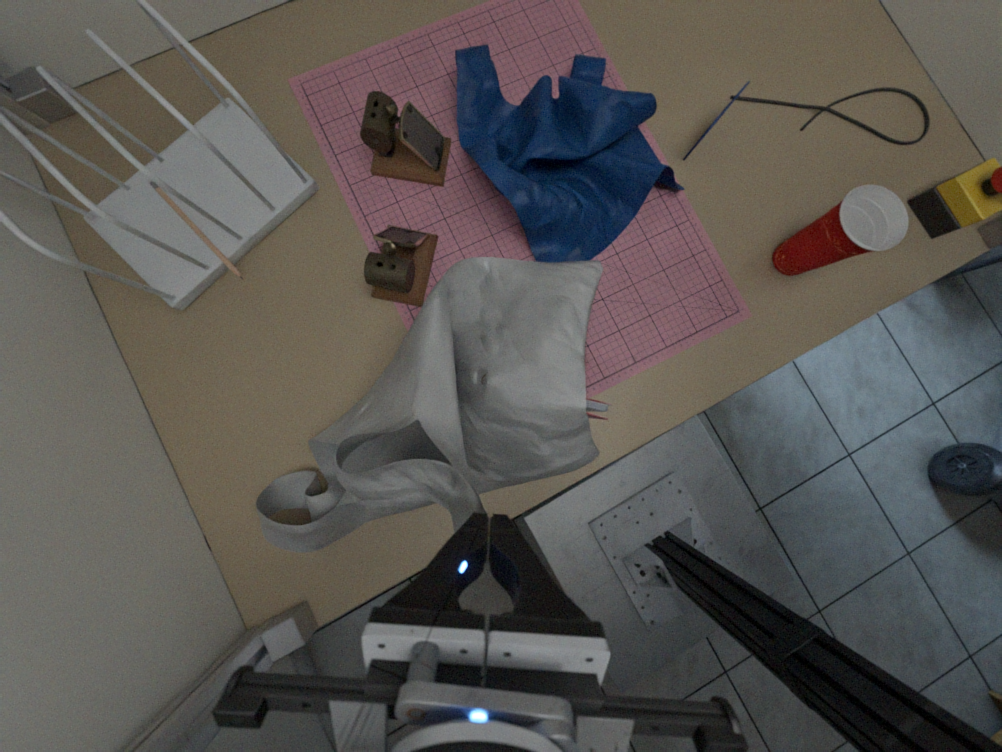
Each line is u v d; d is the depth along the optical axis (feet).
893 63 1.740
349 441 0.785
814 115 1.680
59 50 1.432
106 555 1.065
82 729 0.848
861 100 1.713
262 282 1.507
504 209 1.574
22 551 0.901
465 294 1.184
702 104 1.675
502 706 0.333
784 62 1.715
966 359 4.238
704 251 1.595
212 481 1.422
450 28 1.648
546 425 0.991
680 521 2.347
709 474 2.418
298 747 3.040
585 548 2.336
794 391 4.111
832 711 1.116
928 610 3.935
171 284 1.433
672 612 2.289
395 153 1.525
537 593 0.476
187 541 1.326
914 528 4.016
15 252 1.254
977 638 3.928
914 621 3.917
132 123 1.549
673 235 1.596
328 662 3.628
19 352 1.113
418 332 0.990
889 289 1.624
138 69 1.574
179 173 1.478
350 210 1.544
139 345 1.461
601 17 1.696
